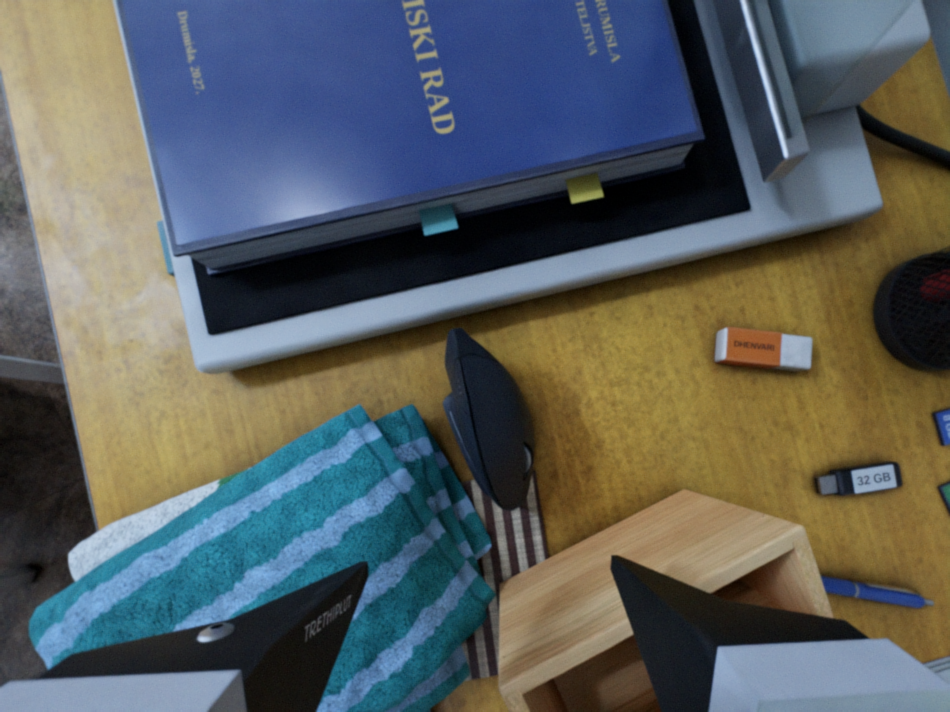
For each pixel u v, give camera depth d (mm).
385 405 230
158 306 227
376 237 211
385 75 192
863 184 231
